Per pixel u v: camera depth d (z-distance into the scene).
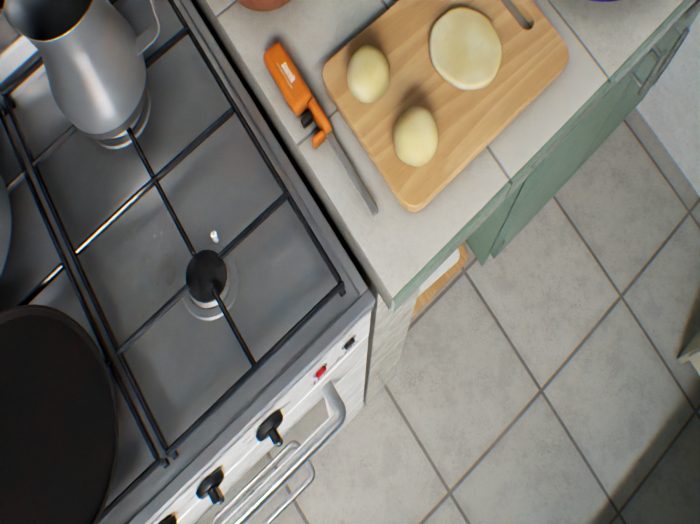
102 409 0.699
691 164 1.714
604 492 1.536
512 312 1.658
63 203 0.809
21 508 0.669
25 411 0.697
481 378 1.614
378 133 0.772
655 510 1.522
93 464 0.683
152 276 0.783
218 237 0.793
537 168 1.190
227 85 0.852
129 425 0.735
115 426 0.685
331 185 0.772
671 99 1.665
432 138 0.729
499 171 0.777
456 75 0.781
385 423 1.586
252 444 0.848
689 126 1.650
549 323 1.650
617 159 1.773
